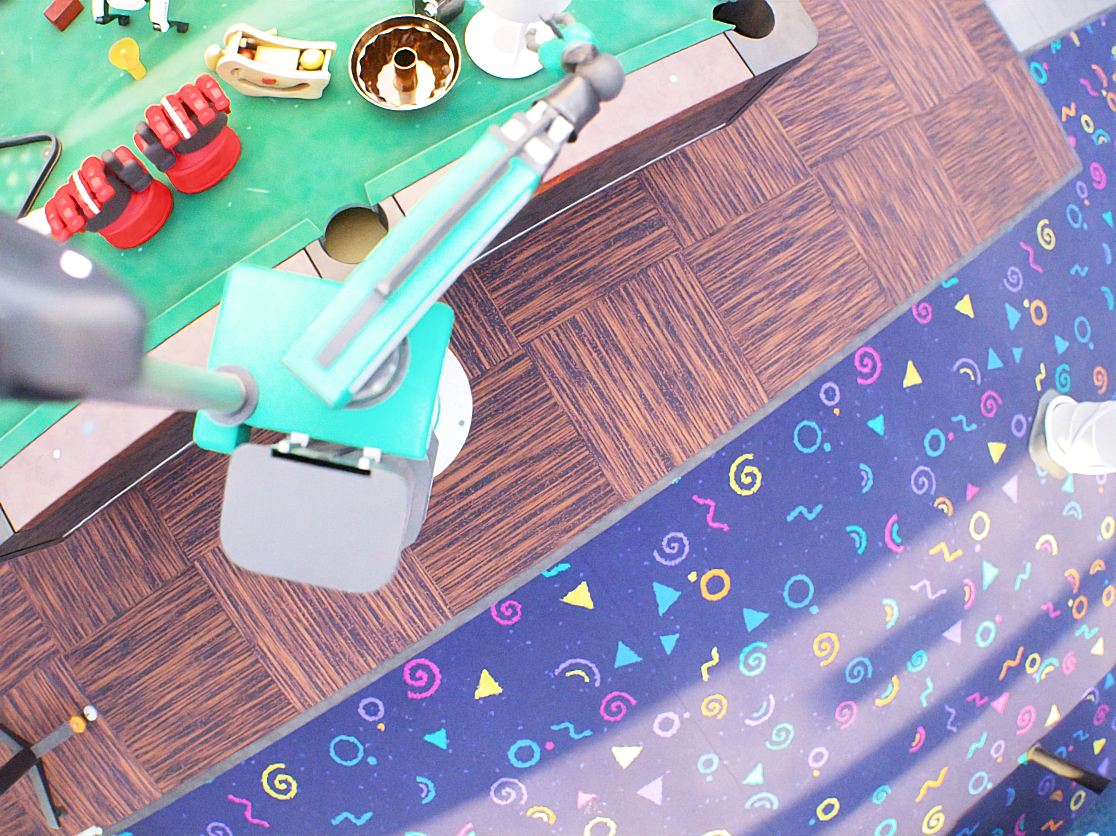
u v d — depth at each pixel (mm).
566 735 2145
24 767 1583
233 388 885
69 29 1181
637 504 2207
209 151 1165
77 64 1189
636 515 2209
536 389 2154
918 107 2495
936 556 2448
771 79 1682
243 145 1273
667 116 1411
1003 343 2543
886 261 2428
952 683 2464
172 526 1914
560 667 2147
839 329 2376
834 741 2346
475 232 871
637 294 2227
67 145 1188
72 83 1187
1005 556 2527
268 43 1176
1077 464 2536
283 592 1981
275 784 1946
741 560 2278
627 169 1850
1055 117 2680
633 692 2193
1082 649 2640
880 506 2396
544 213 1782
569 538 2164
